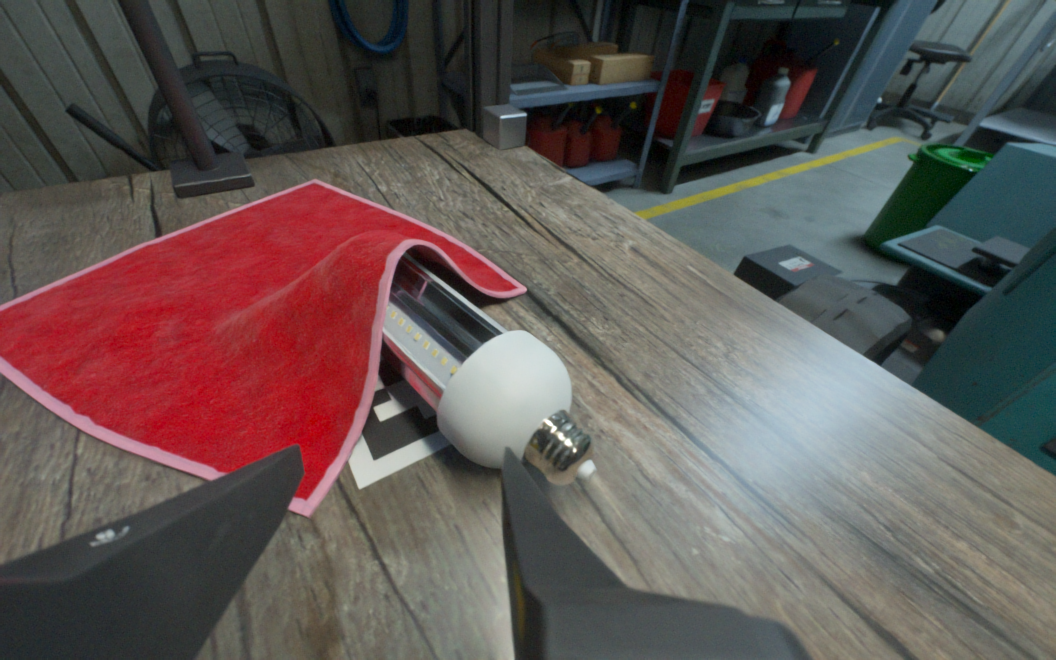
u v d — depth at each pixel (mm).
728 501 193
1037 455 310
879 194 2292
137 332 240
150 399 209
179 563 84
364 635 148
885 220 1762
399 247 203
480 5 417
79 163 1296
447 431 173
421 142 486
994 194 1056
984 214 1062
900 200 1697
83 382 214
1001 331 341
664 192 2105
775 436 221
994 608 168
